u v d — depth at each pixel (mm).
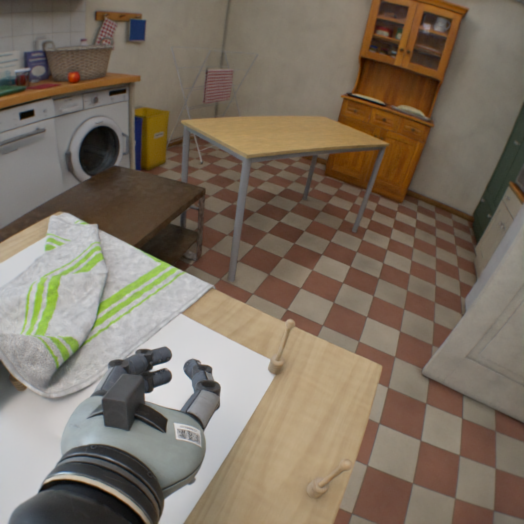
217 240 2047
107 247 626
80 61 1474
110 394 153
